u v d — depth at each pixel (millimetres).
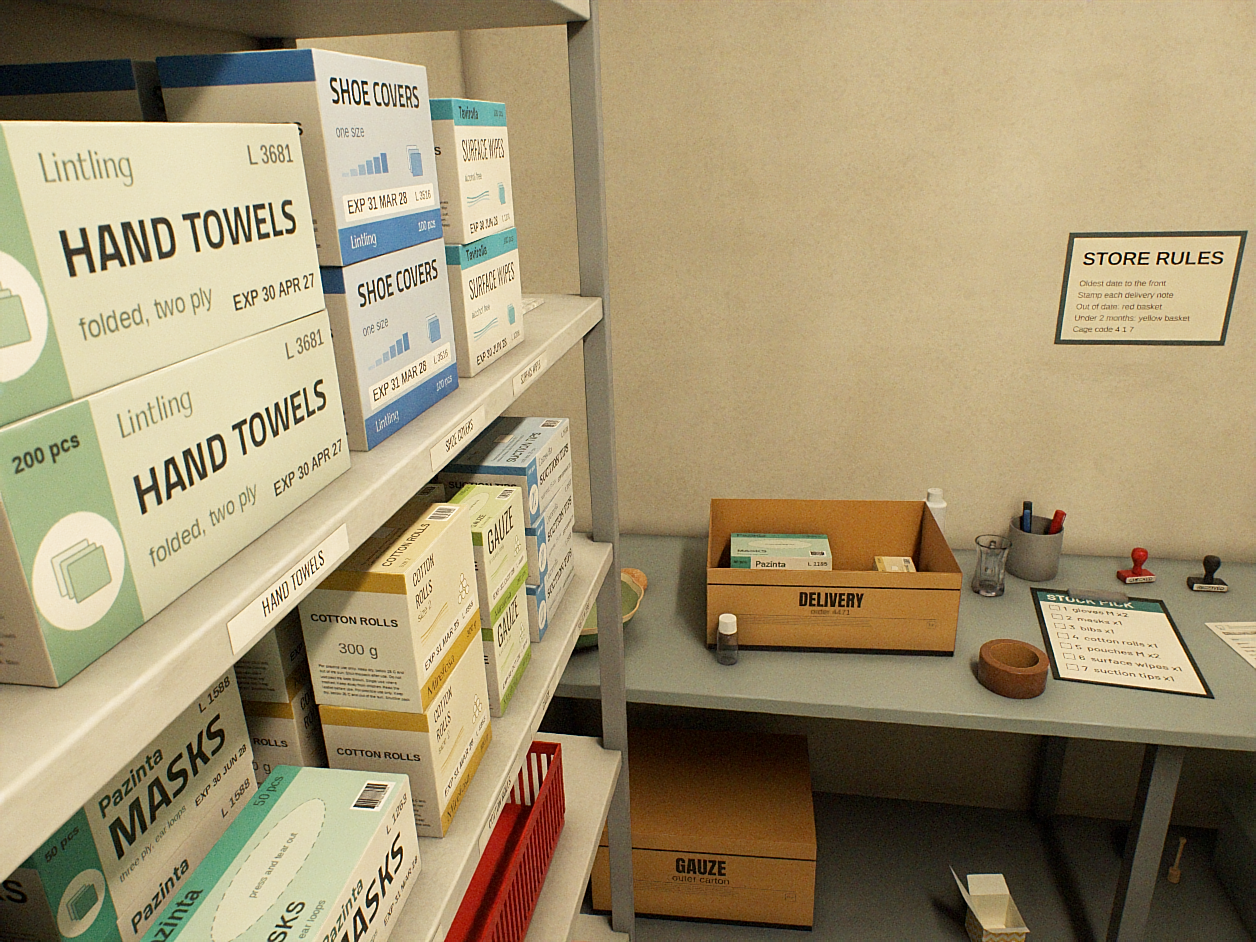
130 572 372
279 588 432
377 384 594
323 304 516
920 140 1648
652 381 1901
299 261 490
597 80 1041
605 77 1705
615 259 1824
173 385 395
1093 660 1495
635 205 1779
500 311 823
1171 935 1740
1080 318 1706
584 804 1258
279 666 689
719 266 1792
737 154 1712
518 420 1081
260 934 533
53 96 539
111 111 536
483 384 739
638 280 1831
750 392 1872
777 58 1642
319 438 519
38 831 297
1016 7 1549
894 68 1614
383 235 591
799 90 1654
